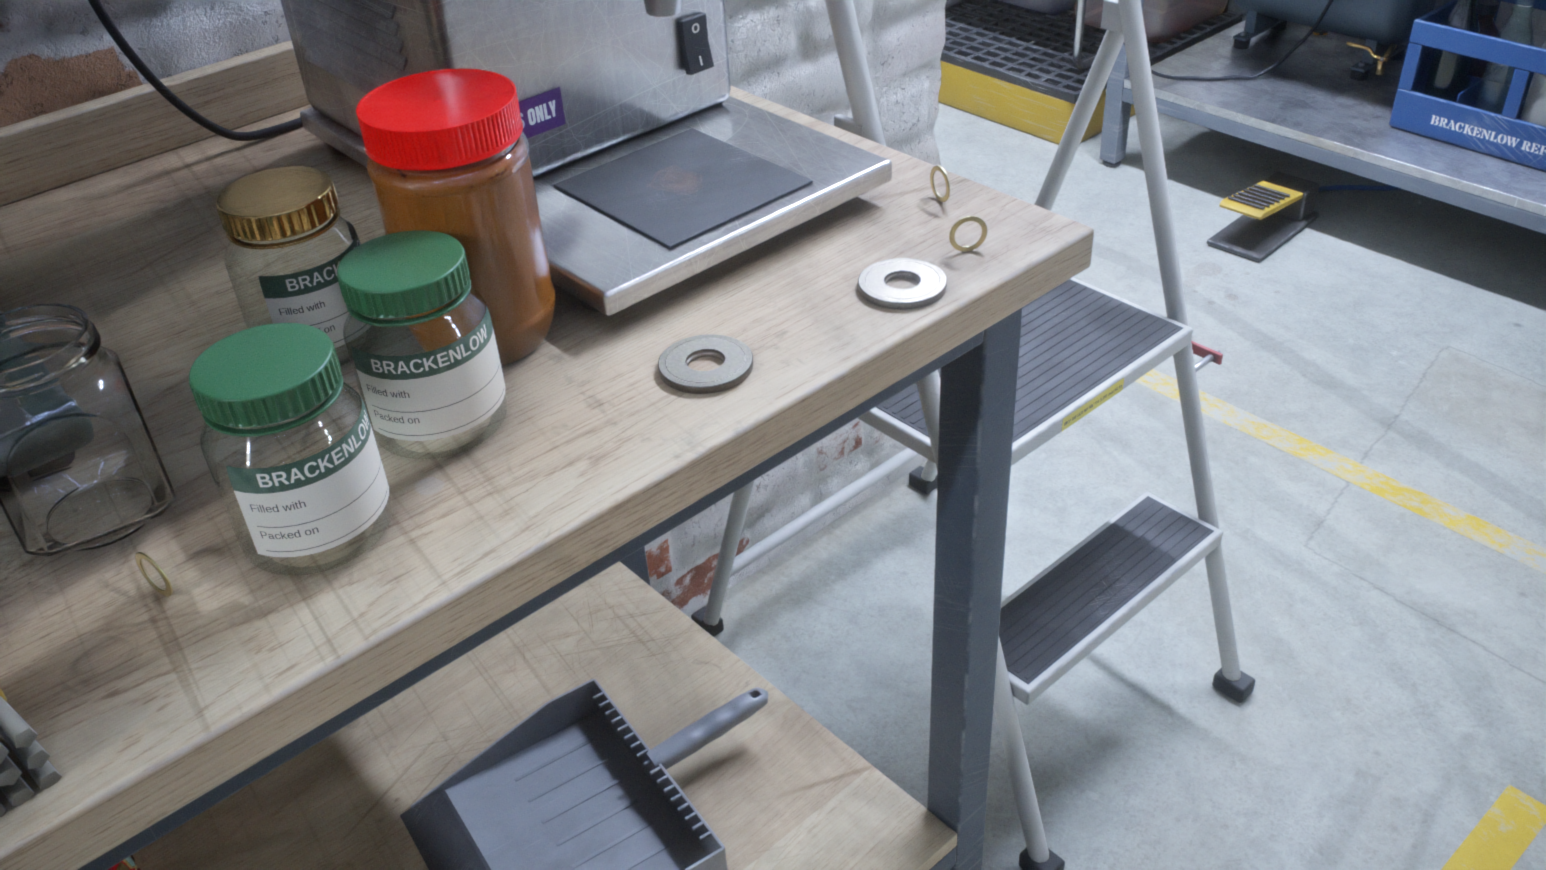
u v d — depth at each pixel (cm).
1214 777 151.2
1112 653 167.4
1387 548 180.0
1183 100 256.2
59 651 59.0
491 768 127.4
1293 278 237.6
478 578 61.3
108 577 62.8
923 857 117.2
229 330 80.6
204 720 55.2
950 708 110.8
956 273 81.2
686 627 141.8
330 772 128.6
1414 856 141.5
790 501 182.8
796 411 71.9
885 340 75.6
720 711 124.5
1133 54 131.1
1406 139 235.5
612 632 141.8
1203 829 145.7
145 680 57.2
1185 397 145.5
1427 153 230.6
